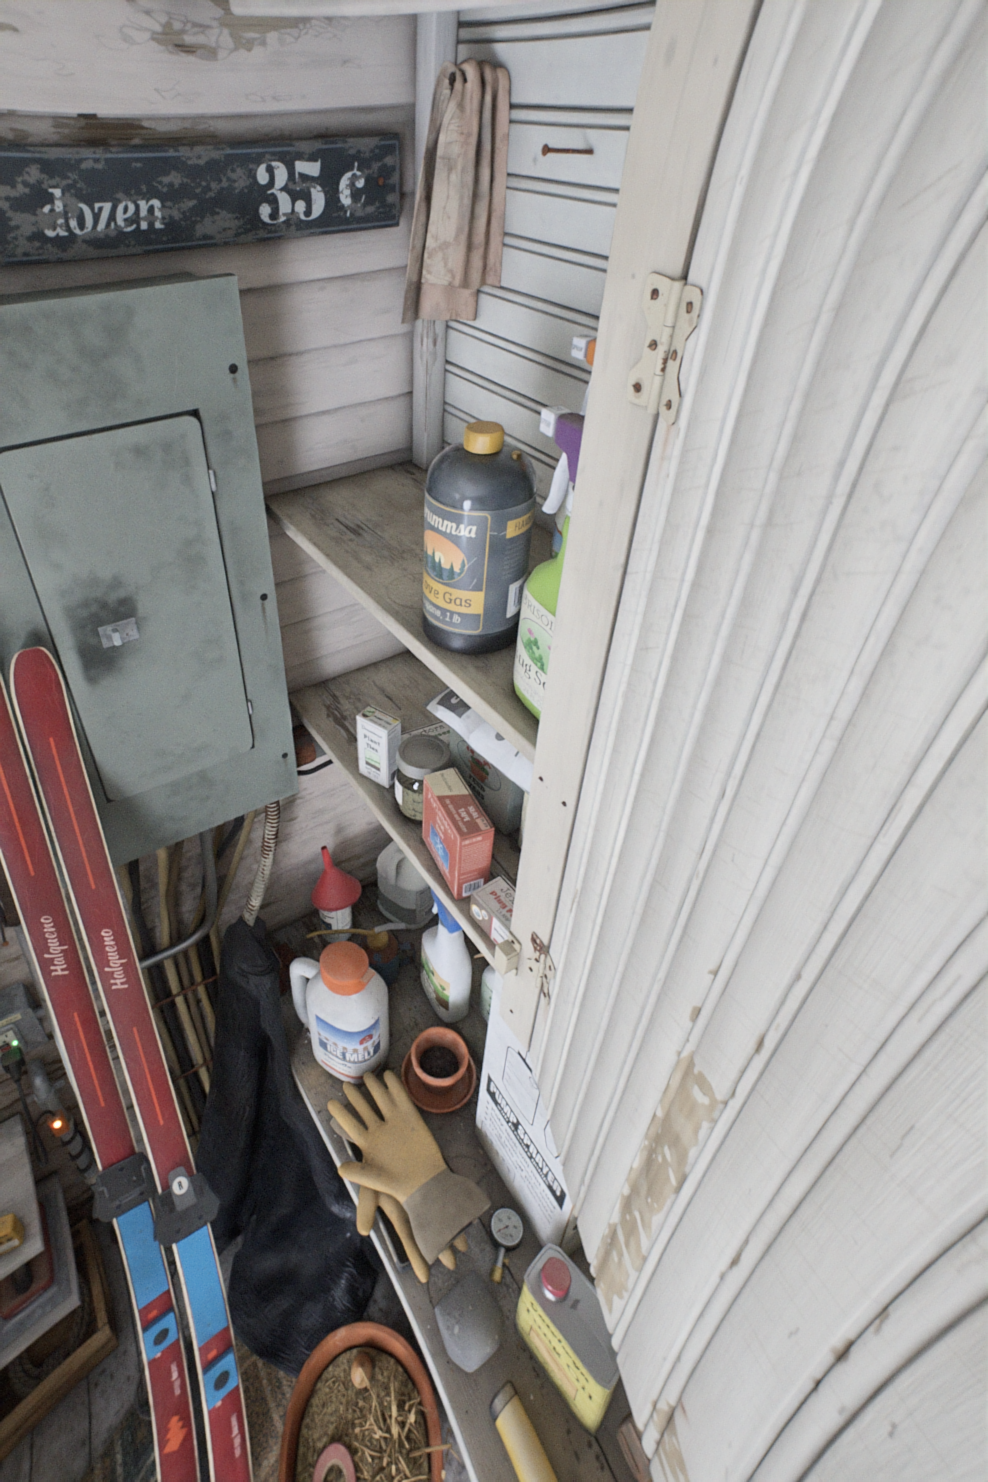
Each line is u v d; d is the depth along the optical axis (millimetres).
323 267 922
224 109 794
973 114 236
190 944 1406
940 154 242
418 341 1017
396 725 1037
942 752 247
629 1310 603
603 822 545
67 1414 1647
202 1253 1156
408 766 983
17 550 821
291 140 818
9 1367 1671
